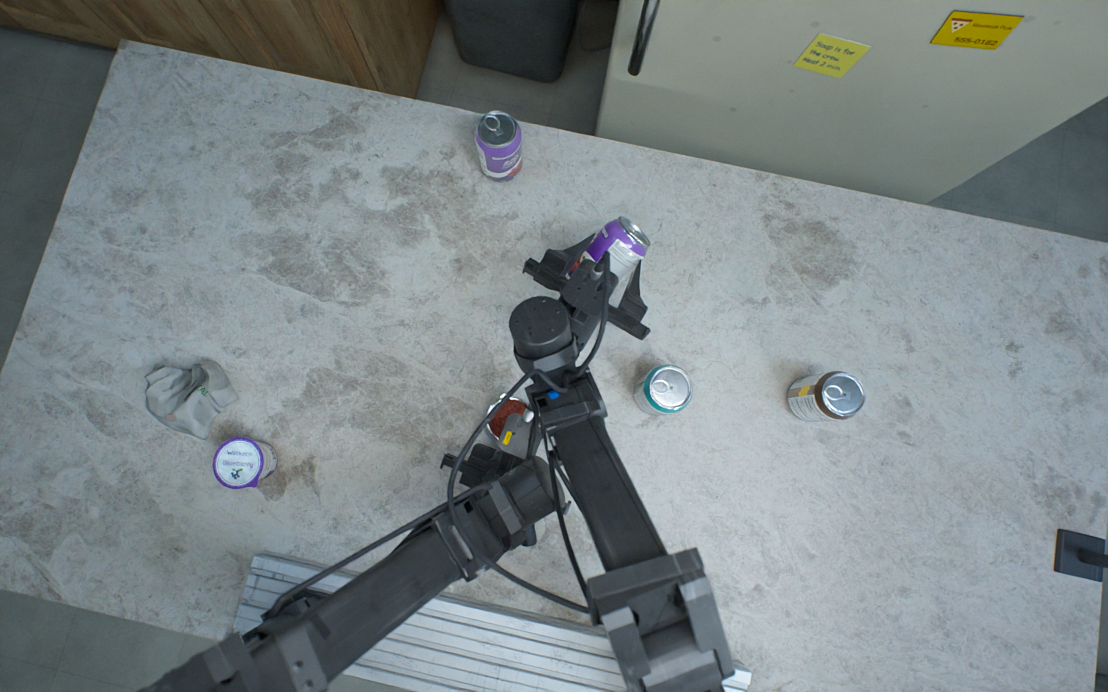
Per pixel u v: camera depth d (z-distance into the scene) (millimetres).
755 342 895
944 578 844
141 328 898
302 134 945
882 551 850
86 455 870
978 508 859
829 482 864
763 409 880
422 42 1761
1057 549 846
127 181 933
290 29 1390
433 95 1817
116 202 928
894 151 1066
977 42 788
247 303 904
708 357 892
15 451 871
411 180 933
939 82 877
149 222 923
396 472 866
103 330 898
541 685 786
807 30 838
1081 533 854
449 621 798
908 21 783
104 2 1459
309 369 889
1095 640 832
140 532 854
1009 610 838
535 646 793
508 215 925
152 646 1580
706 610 444
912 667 827
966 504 860
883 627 835
